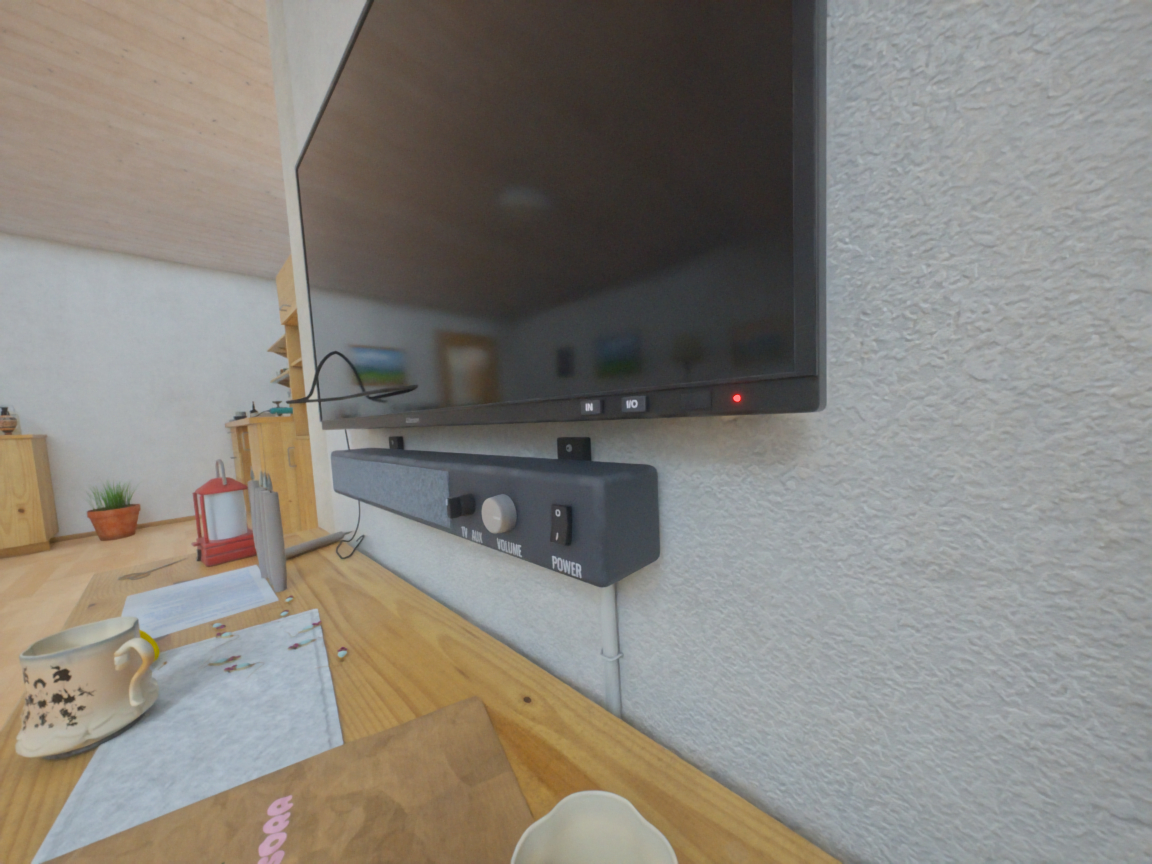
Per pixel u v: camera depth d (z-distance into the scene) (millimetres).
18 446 2779
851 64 234
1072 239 183
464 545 613
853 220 239
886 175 227
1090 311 182
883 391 236
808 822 288
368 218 578
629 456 373
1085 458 186
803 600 277
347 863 251
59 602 1973
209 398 3786
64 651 342
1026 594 203
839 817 273
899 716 244
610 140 268
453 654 470
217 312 3819
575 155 291
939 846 236
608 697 397
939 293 216
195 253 3464
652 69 242
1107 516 183
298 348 2721
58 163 2273
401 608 594
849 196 239
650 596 370
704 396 236
